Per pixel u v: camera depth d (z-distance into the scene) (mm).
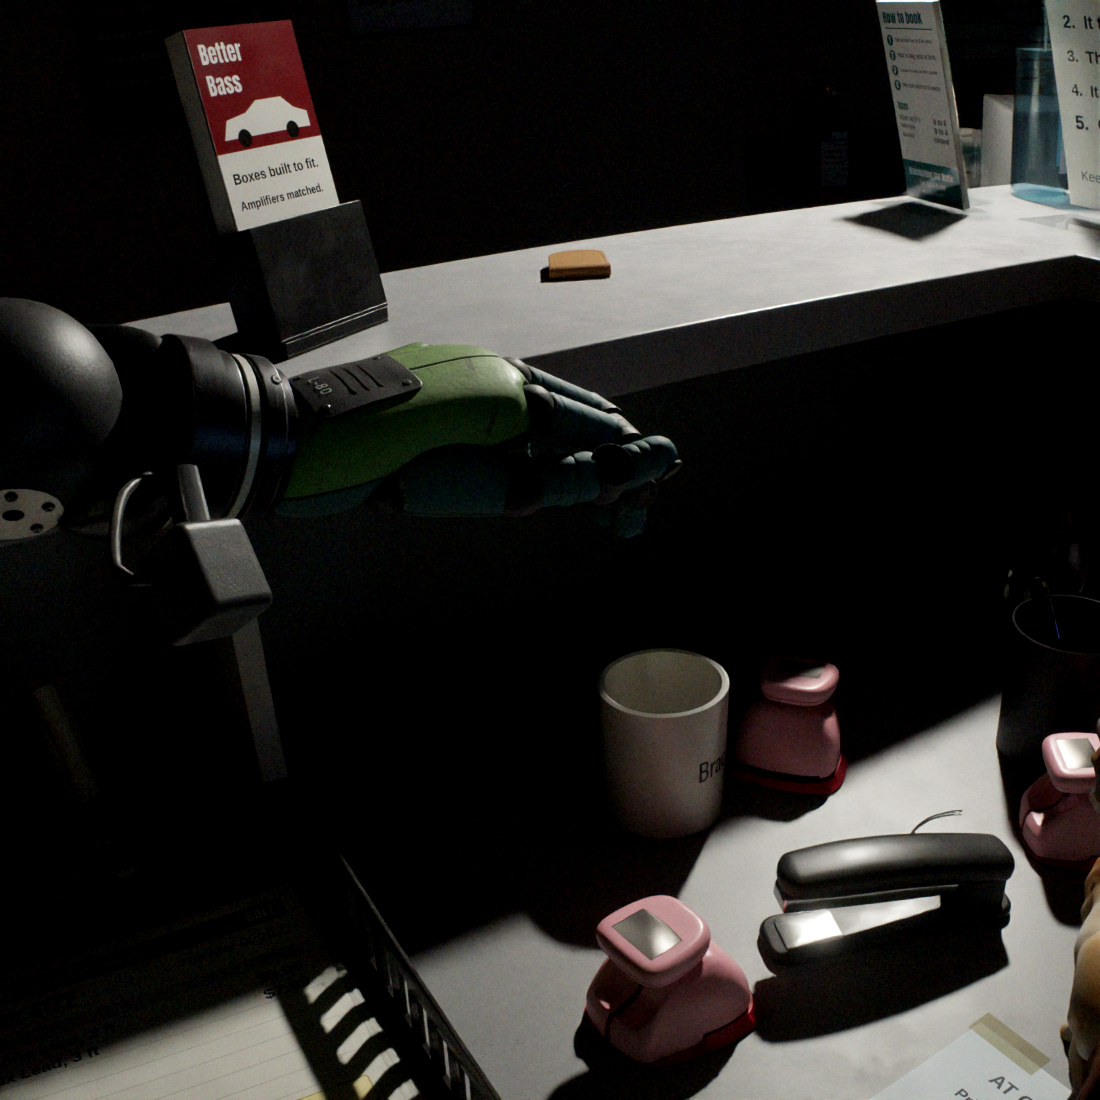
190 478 339
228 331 848
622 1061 580
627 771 725
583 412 434
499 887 709
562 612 1025
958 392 1226
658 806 728
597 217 3953
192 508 321
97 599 842
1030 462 1279
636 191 3970
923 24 1065
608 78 3774
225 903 699
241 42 742
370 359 423
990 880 634
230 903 687
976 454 1276
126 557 842
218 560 290
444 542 975
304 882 715
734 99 3973
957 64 4389
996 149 1492
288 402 382
